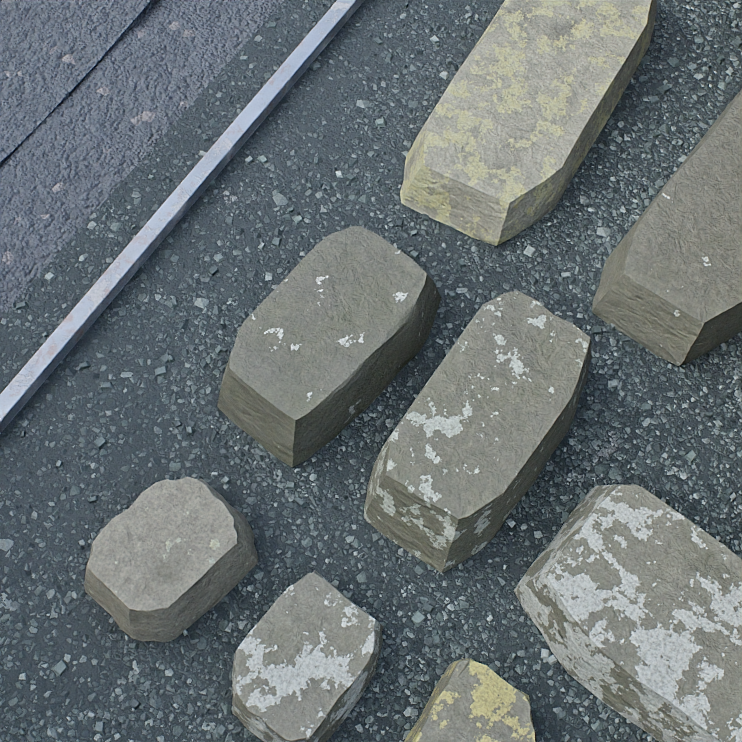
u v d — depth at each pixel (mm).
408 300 1611
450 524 1471
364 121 1866
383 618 1518
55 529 1558
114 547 1466
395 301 1610
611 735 1462
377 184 1814
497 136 1768
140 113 1926
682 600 1448
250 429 1613
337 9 1934
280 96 1871
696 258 1671
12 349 1672
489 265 1756
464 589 1538
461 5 1978
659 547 1476
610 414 1655
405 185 1796
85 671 1478
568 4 1887
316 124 1861
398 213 1792
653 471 1619
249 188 1804
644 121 1882
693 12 1986
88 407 1636
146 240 1729
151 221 1743
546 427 1511
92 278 1727
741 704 1394
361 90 1893
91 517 1567
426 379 1670
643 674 1407
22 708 1456
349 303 1606
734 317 1664
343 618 1443
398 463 1485
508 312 1585
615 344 1704
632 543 1477
